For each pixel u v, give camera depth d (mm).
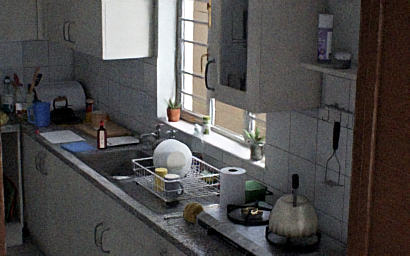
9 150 5569
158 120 4703
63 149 4643
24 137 5318
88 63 5723
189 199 3771
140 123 4980
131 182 4029
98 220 4159
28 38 5471
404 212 1773
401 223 1785
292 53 3163
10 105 5548
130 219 3755
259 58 3093
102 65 5476
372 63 1803
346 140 3148
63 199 4671
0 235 1276
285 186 3573
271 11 3073
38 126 5210
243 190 3448
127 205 3697
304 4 3142
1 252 1283
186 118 4692
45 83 5785
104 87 5482
